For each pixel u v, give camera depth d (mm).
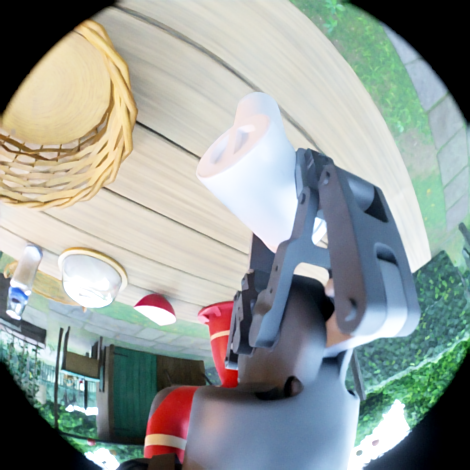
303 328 70
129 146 197
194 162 342
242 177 109
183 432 396
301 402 57
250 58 229
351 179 73
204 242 482
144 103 259
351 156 353
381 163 365
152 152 318
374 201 74
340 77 247
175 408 440
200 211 418
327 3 530
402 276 52
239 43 212
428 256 695
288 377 67
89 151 252
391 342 2461
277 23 190
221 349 639
